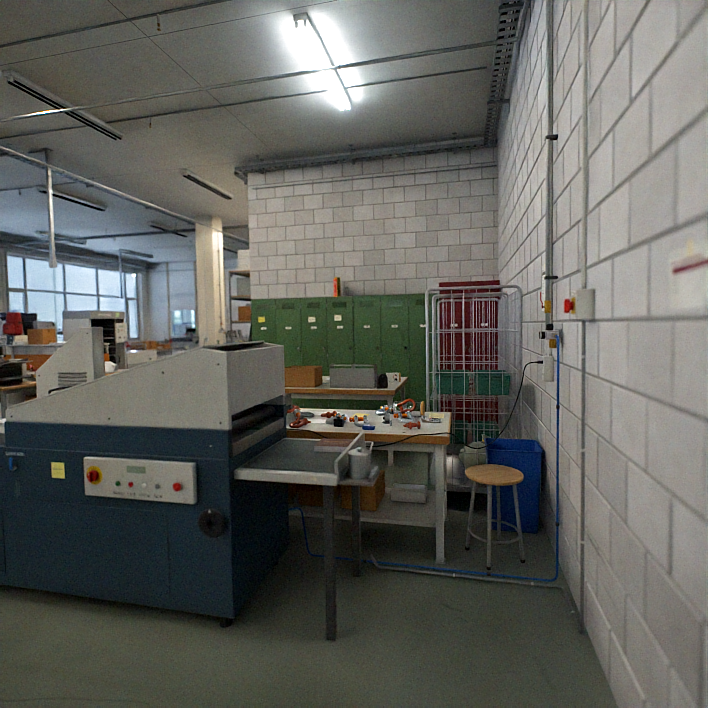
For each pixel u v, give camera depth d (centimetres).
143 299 1791.1
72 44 414.0
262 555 226.7
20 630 204.6
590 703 159.9
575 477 214.1
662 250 120.4
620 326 152.5
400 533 292.7
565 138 229.3
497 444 317.6
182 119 566.6
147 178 786.0
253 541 217.0
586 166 182.8
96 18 380.1
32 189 835.3
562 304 238.7
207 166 733.0
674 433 114.4
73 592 217.6
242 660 183.6
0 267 1218.8
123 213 1019.9
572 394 218.8
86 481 208.8
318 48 411.0
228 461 194.6
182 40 411.2
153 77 470.8
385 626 202.7
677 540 113.3
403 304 621.3
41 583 221.9
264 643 193.3
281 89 499.3
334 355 648.1
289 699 164.0
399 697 164.0
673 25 113.3
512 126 456.2
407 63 453.9
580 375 203.9
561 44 236.5
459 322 604.9
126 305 1722.2
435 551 268.7
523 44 374.9
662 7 119.4
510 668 176.8
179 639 196.7
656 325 124.5
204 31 399.3
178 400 199.8
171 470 197.8
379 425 277.5
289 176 704.8
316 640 194.5
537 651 185.6
